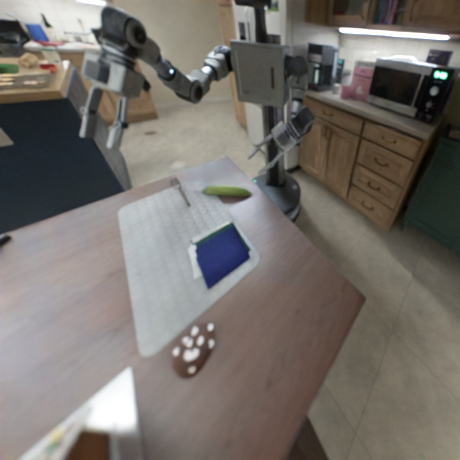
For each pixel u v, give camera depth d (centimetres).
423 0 111.3
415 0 110.9
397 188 131.7
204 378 33.9
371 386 87.7
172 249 52.3
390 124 118.9
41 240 50.7
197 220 61.0
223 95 415.6
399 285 127.1
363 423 78.8
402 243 155.4
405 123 115.4
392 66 122.4
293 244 57.9
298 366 36.4
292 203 142.4
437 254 150.4
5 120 90.7
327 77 166.9
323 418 78.7
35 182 104.9
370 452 73.3
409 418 81.2
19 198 102.8
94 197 126.3
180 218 60.9
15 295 40.6
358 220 170.9
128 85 45.6
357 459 71.7
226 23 226.8
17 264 45.4
